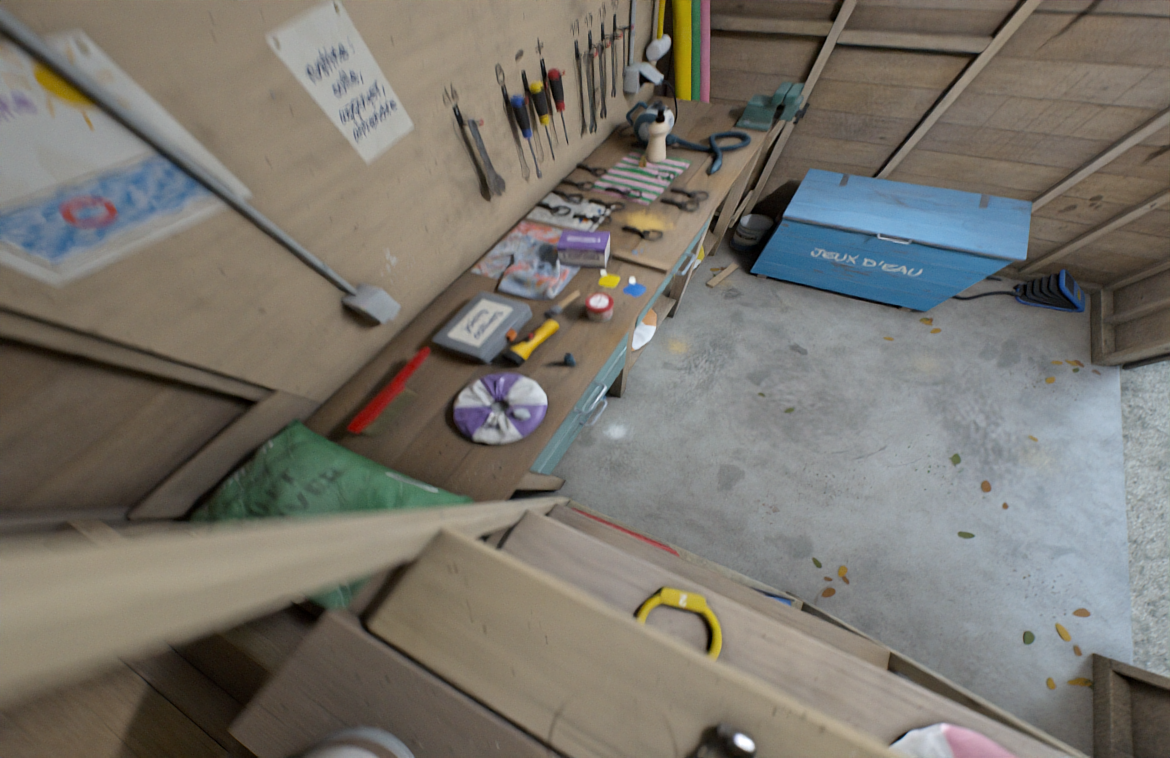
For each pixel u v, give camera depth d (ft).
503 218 3.457
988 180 5.110
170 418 2.102
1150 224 4.867
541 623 0.914
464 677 0.870
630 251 3.348
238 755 0.870
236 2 1.400
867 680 1.646
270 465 2.066
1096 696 3.520
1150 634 3.763
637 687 0.838
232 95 1.517
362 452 2.519
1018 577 4.066
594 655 0.874
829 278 5.913
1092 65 3.821
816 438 5.020
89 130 1.264
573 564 1.965
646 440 5.176
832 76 4.719
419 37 2.019
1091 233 5.129
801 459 4.890
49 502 1.833
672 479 4.875
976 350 5.533
